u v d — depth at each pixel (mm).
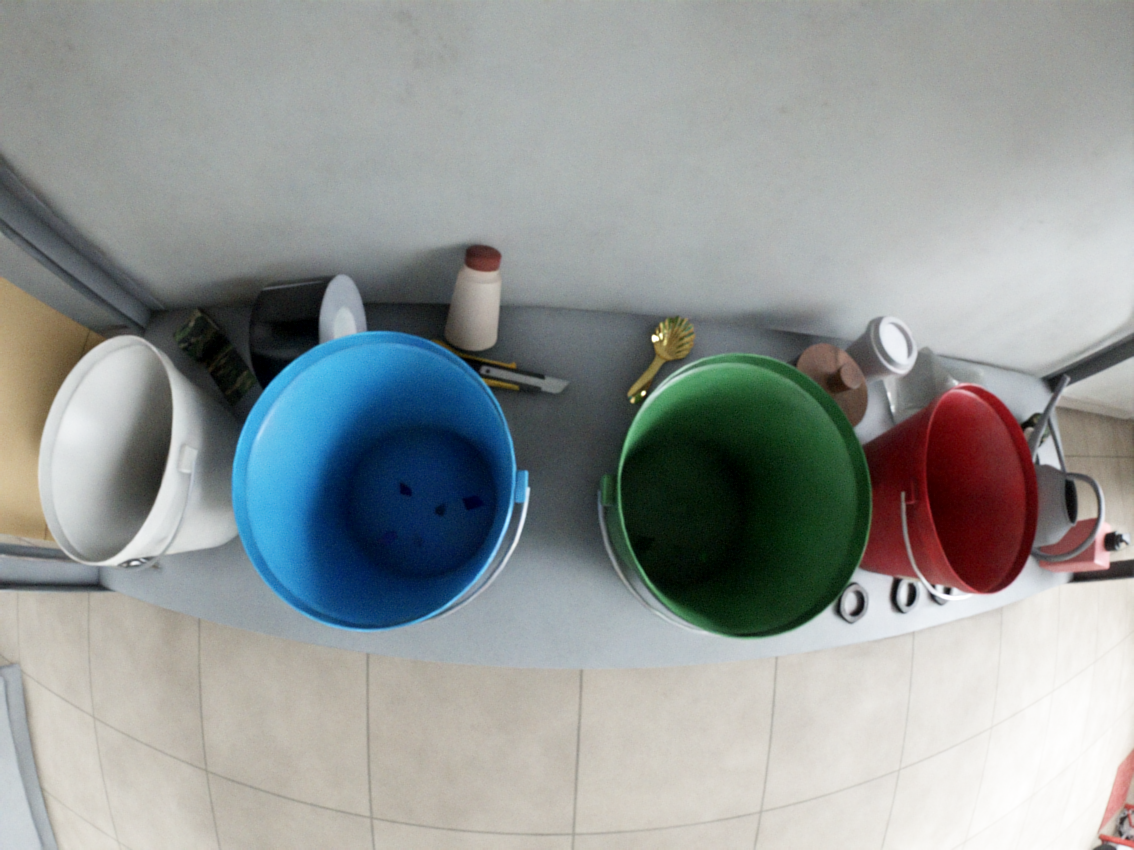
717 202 379
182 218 372
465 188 378
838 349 433
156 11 151
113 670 488
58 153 227
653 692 563
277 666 534
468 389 355
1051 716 533
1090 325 420
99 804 390
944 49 173
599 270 503
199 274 480
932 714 553
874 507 405
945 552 430
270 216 394
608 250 465
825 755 536
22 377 379
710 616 333
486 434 403
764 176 339
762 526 460
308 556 347
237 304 565
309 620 436
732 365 359
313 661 543
